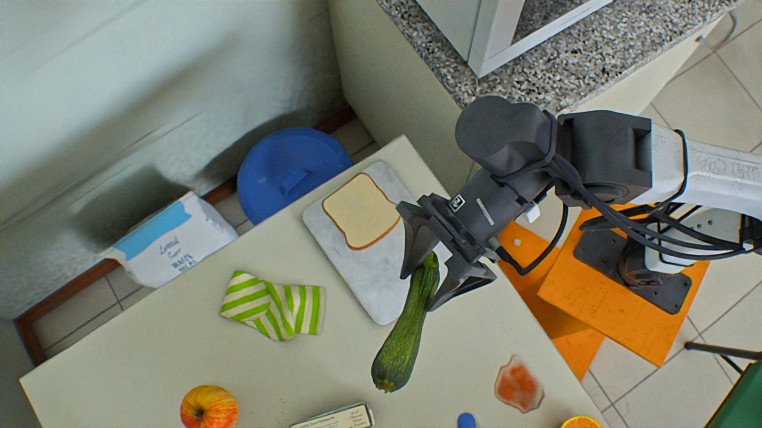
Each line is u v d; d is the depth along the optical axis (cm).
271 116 154.7
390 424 90.4
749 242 63.8
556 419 90.2
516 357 92.6
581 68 87.0
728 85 185.9
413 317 63.9
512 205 57.6
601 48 87.8
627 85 112.5
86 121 111.3
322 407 91.1
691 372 163.8
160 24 101.4
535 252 171.7
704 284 170.0
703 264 98.4
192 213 139.3
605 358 165.3
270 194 149.3
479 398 91.2
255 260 96.7
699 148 53.3
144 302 95.2
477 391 91.5
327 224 96.9
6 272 138.3
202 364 92.8
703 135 181.5
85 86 102.8
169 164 144.6
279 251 97.1
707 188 52.8
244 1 109.7
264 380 92.1
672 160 52.5
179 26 104.9
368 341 93.5
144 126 124.8
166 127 130.3
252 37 121.0
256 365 92.7
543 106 85.5
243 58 125.5
